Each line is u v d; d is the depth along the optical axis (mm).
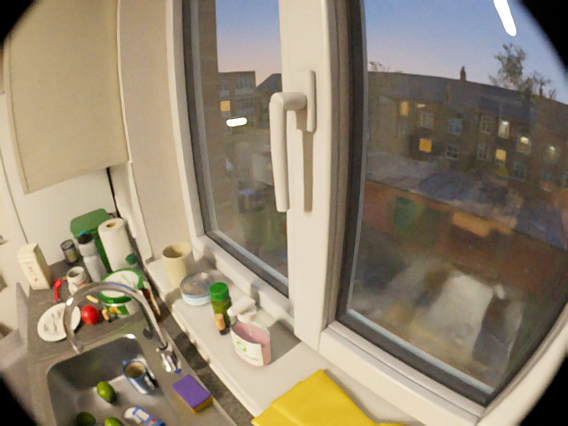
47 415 417
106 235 914
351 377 436
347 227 367
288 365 473
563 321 141
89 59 521
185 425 502
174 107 664
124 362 739
